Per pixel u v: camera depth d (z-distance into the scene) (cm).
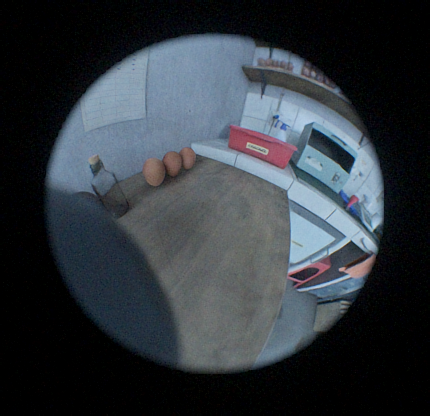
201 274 9.5
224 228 14.5
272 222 16.5
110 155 14.5
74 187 9.0
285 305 50.5
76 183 9.2
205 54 11.9
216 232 13.8
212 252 11.6
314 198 23.0
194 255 11.0
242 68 26.3
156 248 10.7
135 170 22.5
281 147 25.3
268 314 6.3
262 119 55.3
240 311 6.8
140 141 19.6
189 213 15.6
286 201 22.3
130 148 18.2
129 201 15.2
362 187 28.4
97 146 10.8
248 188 23.4
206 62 15.0
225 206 17.8
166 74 11.8
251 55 21.0
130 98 10.5
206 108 31.4
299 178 25.7
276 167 29.2
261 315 6.3
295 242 35.5
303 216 27.7
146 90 11.9
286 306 49.6
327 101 18.8
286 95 35.3
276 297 7.7
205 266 10.3
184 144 34.0
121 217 12.5
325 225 23.4
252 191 22.8
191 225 14.1
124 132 14.7
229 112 45.9
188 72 15.0
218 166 30.2
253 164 29.2
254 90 43.5
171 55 7.7
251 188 23.7
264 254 12.0
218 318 6.2
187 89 19.7
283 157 26.7
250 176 28.6
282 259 11.5
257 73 27.5
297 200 26.9
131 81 7.7
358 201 21.8
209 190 20.5
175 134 28.0
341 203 22.7
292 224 32.4
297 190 25.4
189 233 13.1
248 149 32.1
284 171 28.3
